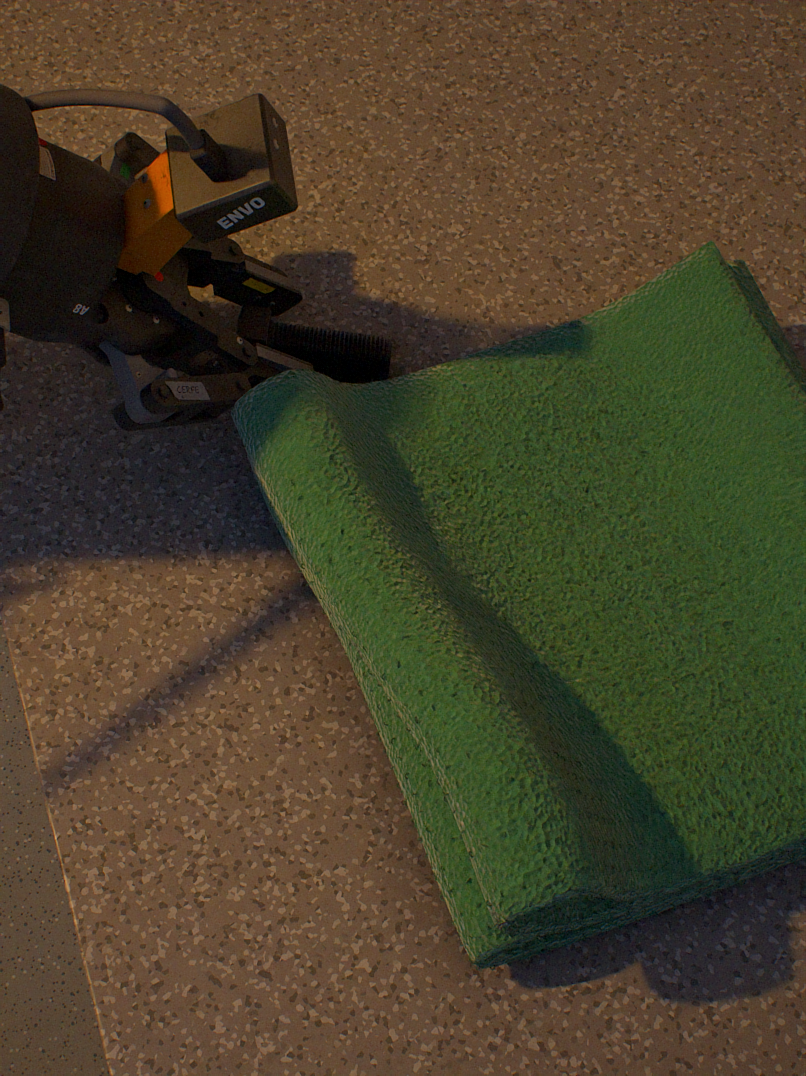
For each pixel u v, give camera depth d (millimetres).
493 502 682
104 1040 615
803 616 649
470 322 774
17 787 1594
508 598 658
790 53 862
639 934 641
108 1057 613
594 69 852
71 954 1521
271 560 712
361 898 644
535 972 633
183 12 861
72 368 755
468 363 708
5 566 706
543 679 639
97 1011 620
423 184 812
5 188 580
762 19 873
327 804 661
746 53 861
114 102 586
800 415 672
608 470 691
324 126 828
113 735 672
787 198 816
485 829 573
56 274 617
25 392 748
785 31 869
